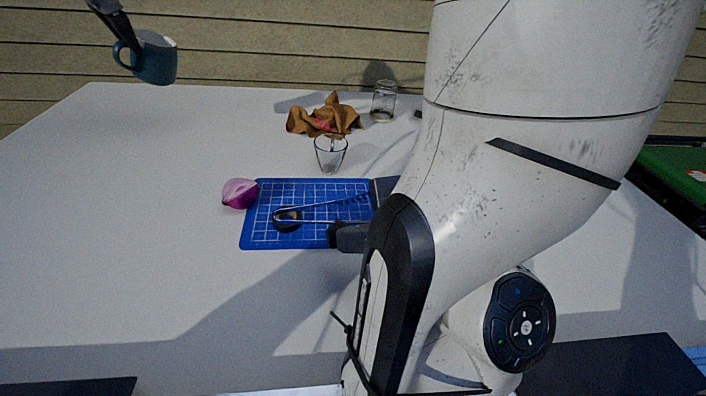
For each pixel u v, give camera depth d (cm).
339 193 66.3
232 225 56.8
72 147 71.5
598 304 50.1
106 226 53.9
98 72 109.5
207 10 99.5
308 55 114.4
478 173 12.9
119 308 42.7
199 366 37.9
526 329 19.3
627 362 38.4
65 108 85.8
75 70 108.1
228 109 93.6
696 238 65.5
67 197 58.6
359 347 21.7
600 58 9.4
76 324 40.4
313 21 105.2
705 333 47.4
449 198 13.9
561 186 11.9
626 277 55.2
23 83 109.7
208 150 75.3
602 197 13.1
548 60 9.9
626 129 10.7
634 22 8.9
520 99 10.8
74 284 44.8
